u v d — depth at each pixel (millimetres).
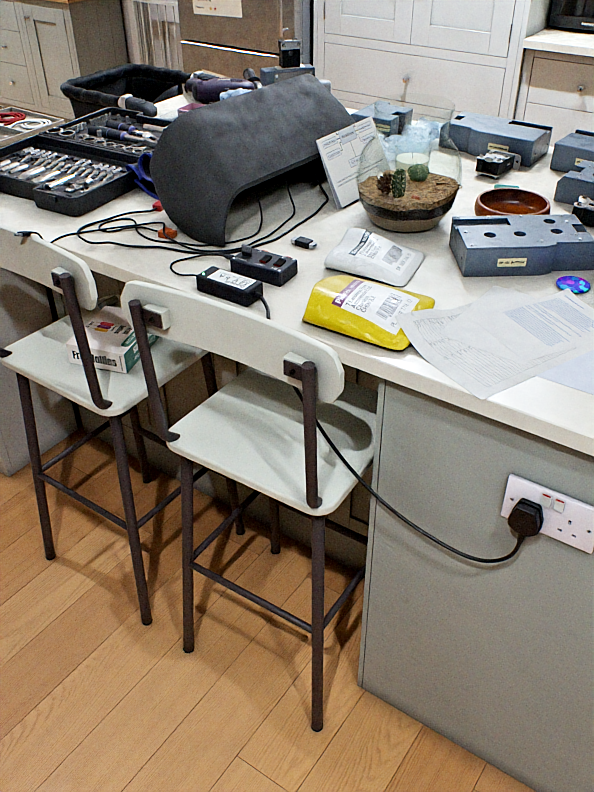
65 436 2473
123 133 1952
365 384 1668
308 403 1125
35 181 1710
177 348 1698
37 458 1862
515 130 1871
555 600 1257
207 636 1863
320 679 1575
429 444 1245
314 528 1360
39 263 1408
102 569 2034
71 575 2019
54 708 1713
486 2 3008
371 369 1200
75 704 1720
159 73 2505
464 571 1350
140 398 1570
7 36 4938
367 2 3285
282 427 1471
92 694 1740
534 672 1377
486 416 1149
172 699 1728
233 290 1308
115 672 1785
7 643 1851
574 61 2942
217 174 1450
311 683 1758
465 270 1389
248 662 1804
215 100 2237
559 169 1820
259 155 1516
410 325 1218
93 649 1835
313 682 1583
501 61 3079
